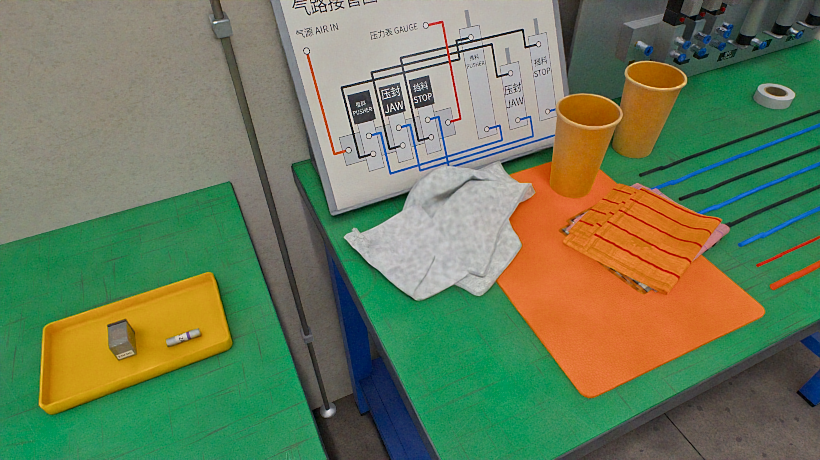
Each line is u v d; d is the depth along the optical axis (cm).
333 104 73.5
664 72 82.5
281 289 106.3
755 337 61.3
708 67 106.0
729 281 67.0
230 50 69.4
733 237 73.1
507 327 63.1
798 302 64.8
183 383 58.6
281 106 80.5
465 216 70.8
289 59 70.1
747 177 82.6
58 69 64.5
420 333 62.7
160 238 75.4
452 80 79.2
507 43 81.2
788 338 61.7
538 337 61.8
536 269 69.1
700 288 66.2
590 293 66.0
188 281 67.2
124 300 64.8
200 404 56.7
